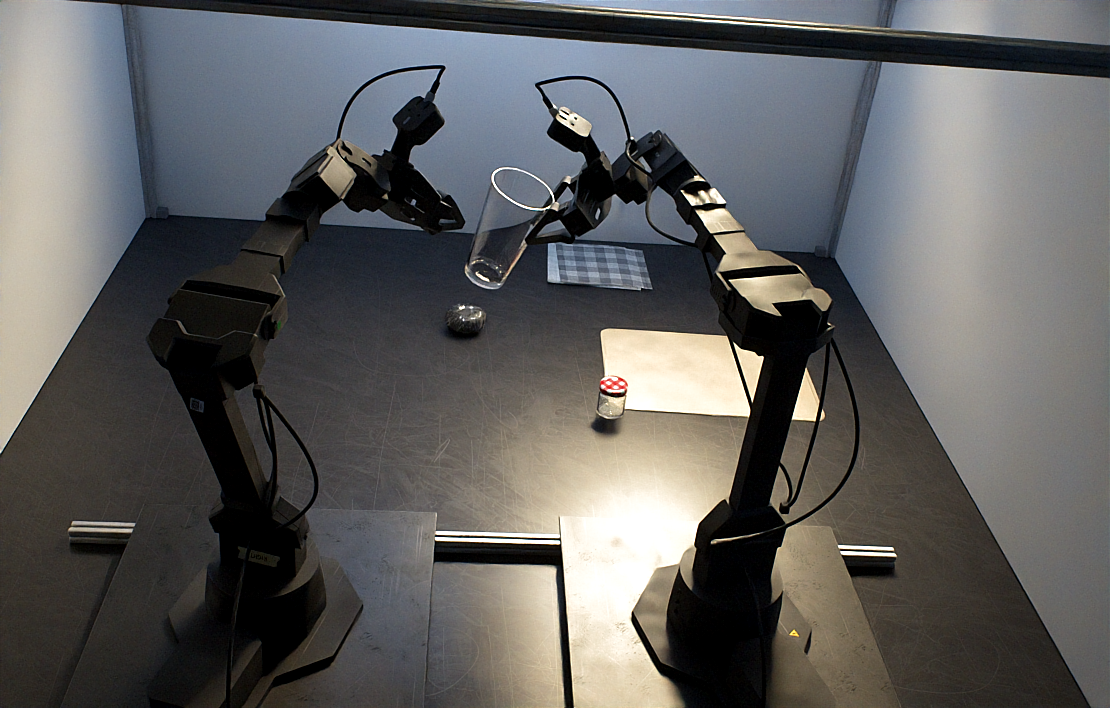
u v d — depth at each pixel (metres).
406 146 1.325
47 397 1.681
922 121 1.919
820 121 2.197
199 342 1.004
